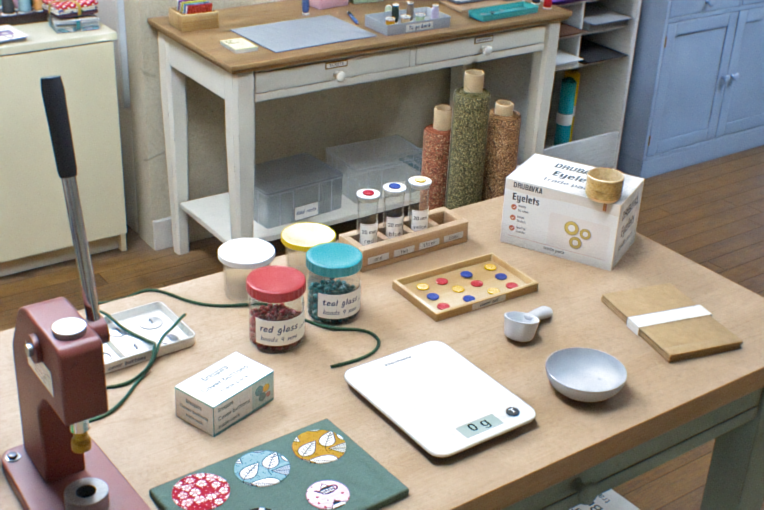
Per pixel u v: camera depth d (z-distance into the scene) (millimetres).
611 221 1787
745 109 4737
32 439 1262
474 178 2091
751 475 1766
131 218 3873
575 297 1739
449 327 1640
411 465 1345
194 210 3586
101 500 1205
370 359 1552
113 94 3469
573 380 1517
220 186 3819
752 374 1571
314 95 3898
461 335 1621
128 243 3793
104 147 3524
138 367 1508
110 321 1597
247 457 1323
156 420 1403
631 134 4468
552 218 1836
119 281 3554
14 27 3387
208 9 3302
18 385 1256
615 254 1822
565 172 1879
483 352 1582
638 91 4383
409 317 1660
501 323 1657
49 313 1152
